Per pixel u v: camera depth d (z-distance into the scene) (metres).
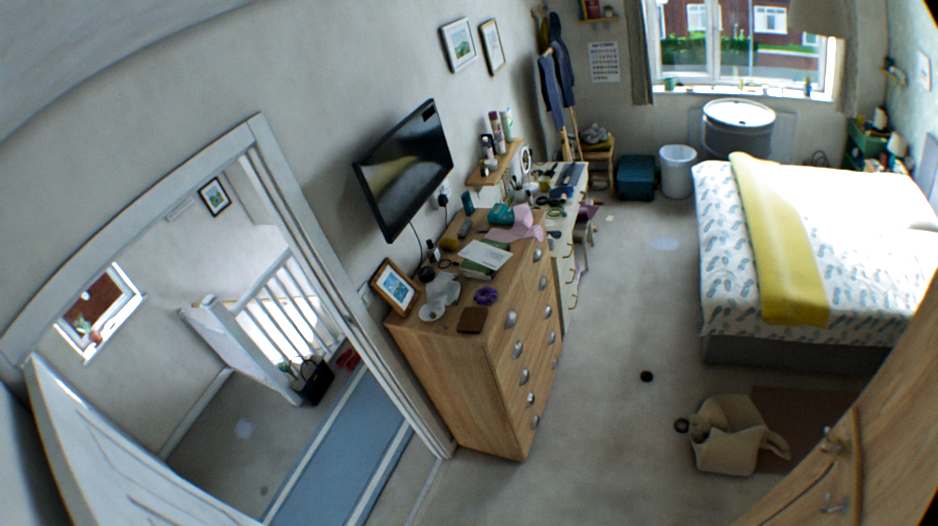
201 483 2.358
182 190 0.813
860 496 0.321
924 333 0.270
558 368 2.484
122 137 0.671
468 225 1.878
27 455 0.319
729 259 1.914
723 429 1.771
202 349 2.968
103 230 0.648
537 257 1.768
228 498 2.233
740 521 0.855
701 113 3.201
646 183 3.435
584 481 1.878
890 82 1.989
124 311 2.397
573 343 2.600
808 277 1.630
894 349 0.345
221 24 0.836
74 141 0.572
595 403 2.218
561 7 3.200
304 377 2.765
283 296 3.758
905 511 0.178
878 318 1.317
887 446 0.300
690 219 3.196
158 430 2.555
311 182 1.199
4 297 0.451
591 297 2.864
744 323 1.764
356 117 1.347
